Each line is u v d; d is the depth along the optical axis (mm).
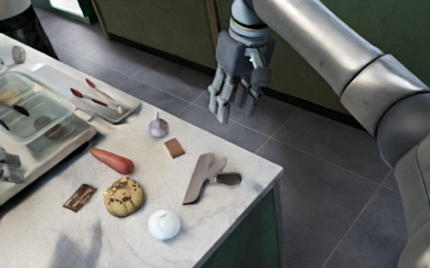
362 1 1632
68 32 3620
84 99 1245
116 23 3107
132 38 3078
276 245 1063
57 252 843
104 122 1146
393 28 1612
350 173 1881
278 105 2336
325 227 1698
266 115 2292
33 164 970
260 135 2181
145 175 960
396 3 1543
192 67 2775
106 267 794
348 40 487
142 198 891
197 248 787
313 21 507
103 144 1075
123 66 2995
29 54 1558
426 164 320
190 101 2523
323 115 2190
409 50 1625
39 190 990
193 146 1004
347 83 482
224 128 2277
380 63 460
